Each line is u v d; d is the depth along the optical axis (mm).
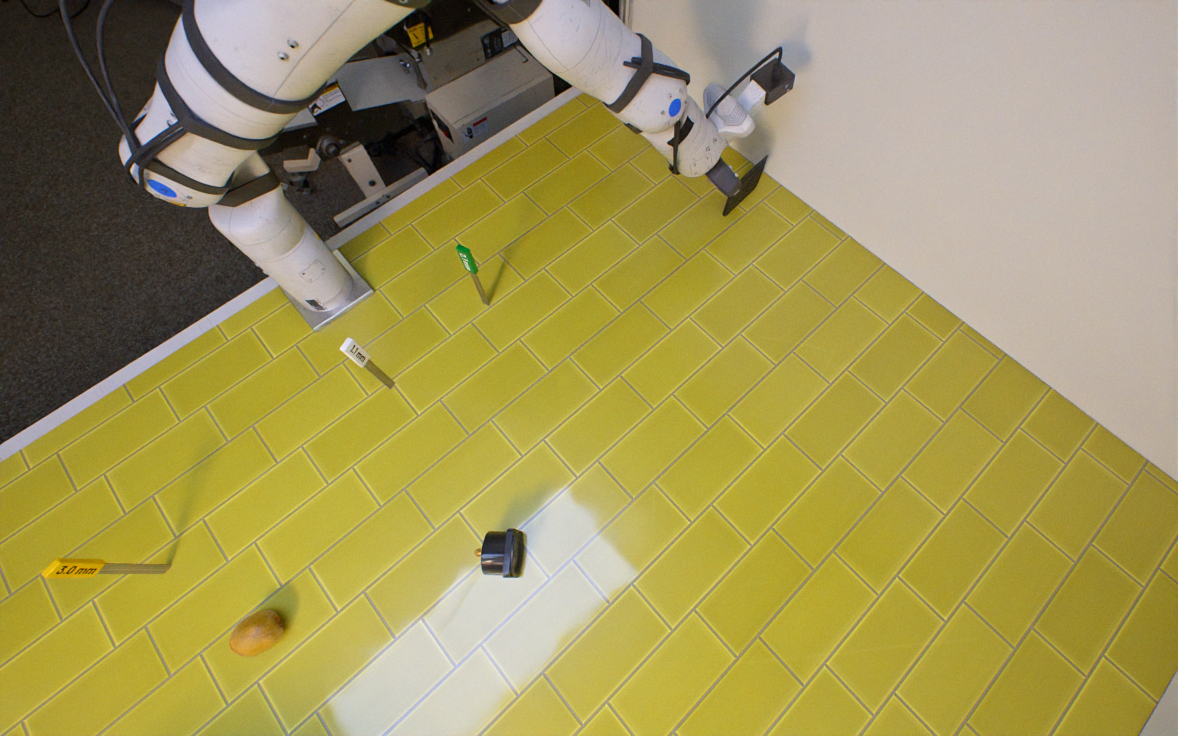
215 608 641
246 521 682
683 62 893
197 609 641
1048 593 649
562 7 386
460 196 893
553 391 753
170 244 1897
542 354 776
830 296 816
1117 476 706
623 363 771
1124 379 668
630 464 712
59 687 608
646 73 463
